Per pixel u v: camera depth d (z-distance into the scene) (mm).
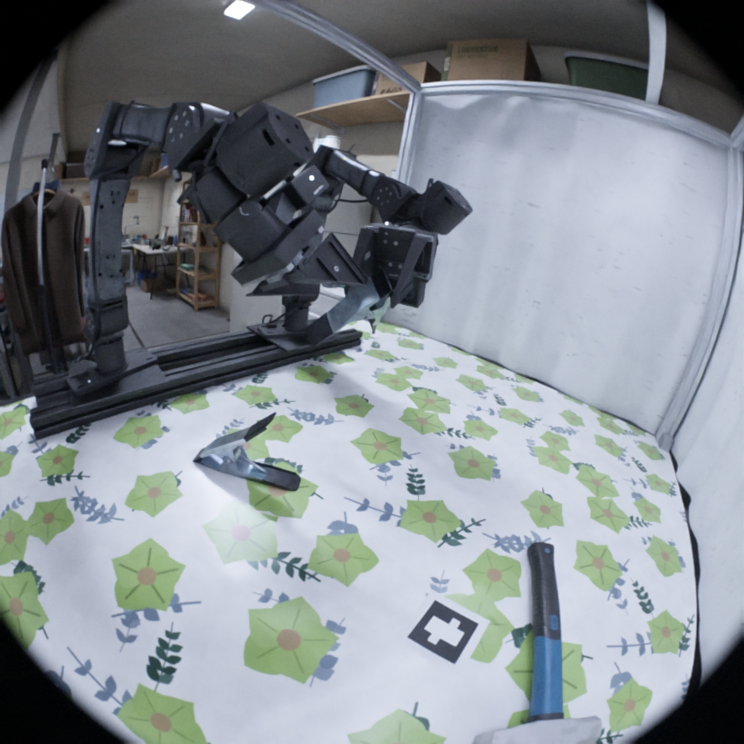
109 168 293
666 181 518
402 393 699
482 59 1068
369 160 2079
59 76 746
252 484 385
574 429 662
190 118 201
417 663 204
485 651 215
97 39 688
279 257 266
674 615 203
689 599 217
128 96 1888
